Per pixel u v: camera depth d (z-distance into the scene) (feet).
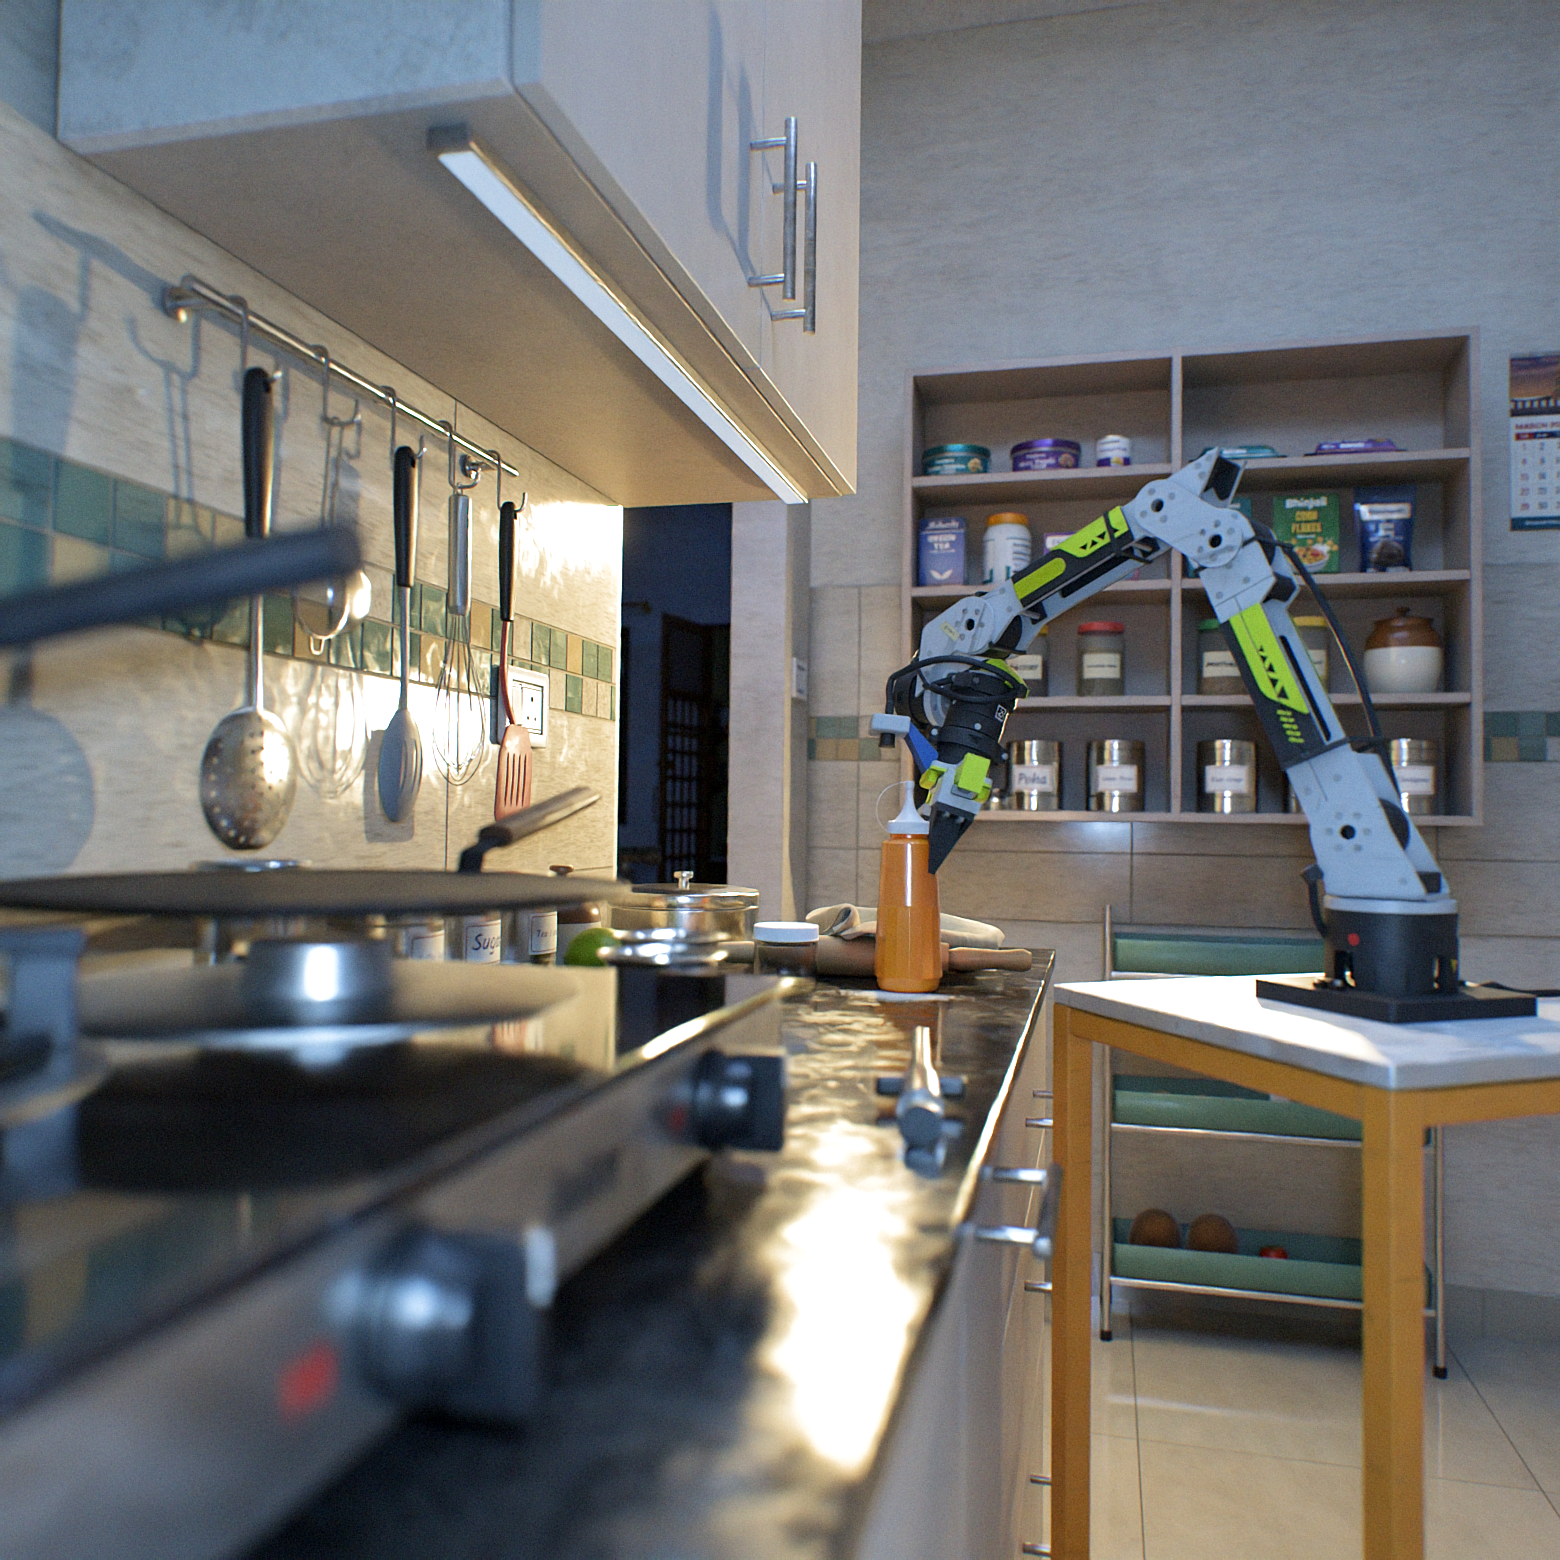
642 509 23.922
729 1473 1.046
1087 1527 3.461
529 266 3.236
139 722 2.896
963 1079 2.361
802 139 4.511
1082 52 9.257
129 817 2.867
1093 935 9.019
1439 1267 7.699
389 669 3.909
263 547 1.013
